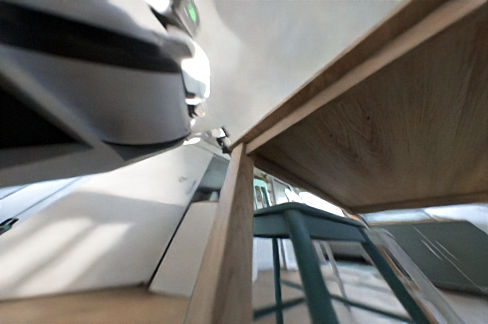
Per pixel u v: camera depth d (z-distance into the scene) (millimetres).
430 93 257
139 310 547
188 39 441
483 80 234
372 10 995
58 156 110
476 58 208
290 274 1336
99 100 109
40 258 670
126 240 910
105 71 95
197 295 141
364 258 2586
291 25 1083
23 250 654
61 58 83
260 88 1538
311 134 368
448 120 308
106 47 92
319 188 714
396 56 166
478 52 202
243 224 200
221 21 1082
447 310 353
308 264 167
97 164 137
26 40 75
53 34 83
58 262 695
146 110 132
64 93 101
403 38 177
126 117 128
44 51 80
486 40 190
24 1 63
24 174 101
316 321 130
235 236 178
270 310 265
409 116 304
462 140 361
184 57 417
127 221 976
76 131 108
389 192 717
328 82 249
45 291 626
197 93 565
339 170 535
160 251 990
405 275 1358
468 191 656
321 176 589
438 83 242
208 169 3378
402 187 652
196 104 686
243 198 239
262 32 1127
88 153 124
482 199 633
